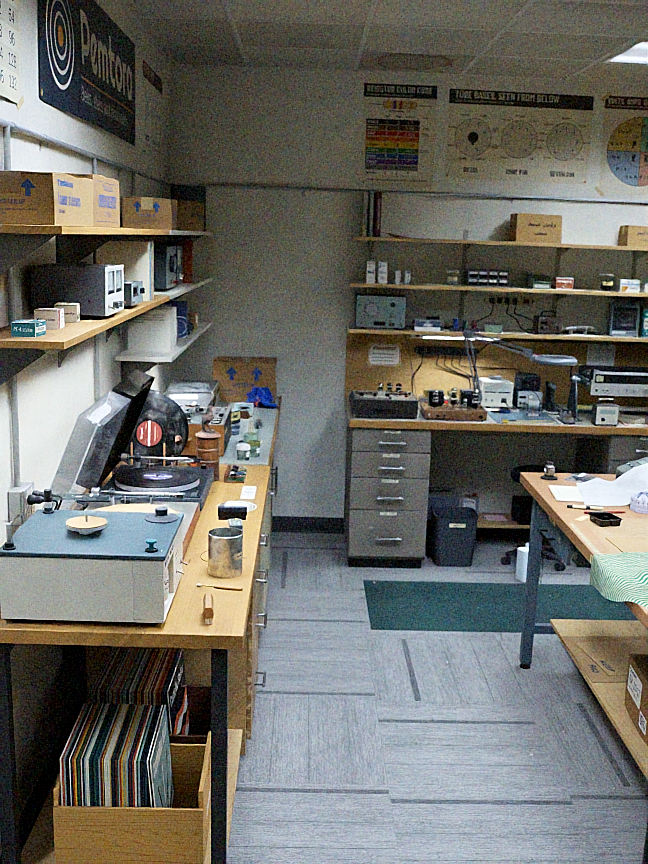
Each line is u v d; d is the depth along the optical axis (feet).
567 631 13.189
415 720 12.064
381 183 18.181
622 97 17.953
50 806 9.295
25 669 9.332
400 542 17.319
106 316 9.333
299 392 19.022
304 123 17.958
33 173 7.006
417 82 17.841
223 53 16.451
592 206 18.373
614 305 18.115
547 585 16.971
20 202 7.051
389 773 10.835
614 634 13.127
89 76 11.148
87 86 11.055
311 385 18.998
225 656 7.745
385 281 17.861
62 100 10.004
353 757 11.151
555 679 13.316
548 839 9.682
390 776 10.774
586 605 16.075
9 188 7.029
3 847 8.077
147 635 7.590
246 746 11.316
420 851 9.440
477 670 13.535
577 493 12.215
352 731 11.746
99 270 8.836
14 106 8.465
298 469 19.348
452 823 9.919
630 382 17.034
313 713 12.164
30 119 8.972
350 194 18.246
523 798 10.406
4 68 8.065
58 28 9.748
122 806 8.312
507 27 13.681
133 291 10.320
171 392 16.551
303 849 9.417
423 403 17.513
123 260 11.416
